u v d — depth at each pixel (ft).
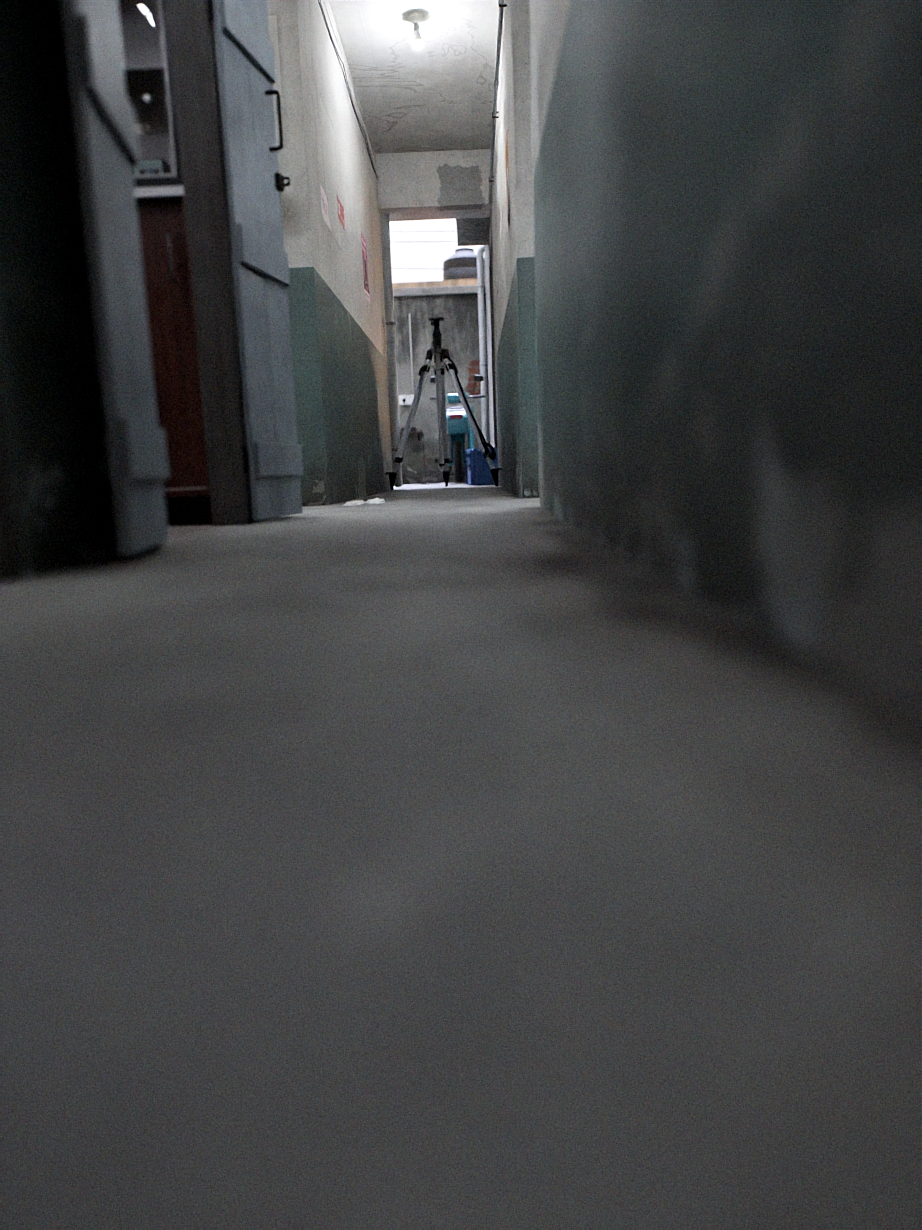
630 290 3.783
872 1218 0.482
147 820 1.090
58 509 4.434
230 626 2.510
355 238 16.884
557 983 0.713
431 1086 0.599
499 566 3.806
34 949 0.796
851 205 1.601
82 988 0.731
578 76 5.201
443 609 2.674
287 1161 0.538
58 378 4.481
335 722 1.492
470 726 1.439
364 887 0.892
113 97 4.677
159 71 7.800
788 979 0.707
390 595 3.026
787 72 1.891
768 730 1.359
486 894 0.867
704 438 2.664
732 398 2.366
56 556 4.396
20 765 1.325
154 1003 0.707
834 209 1.675
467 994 0.703
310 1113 0.578
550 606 2.655
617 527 4.339
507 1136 0.552
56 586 3.678
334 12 14.773
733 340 2.340
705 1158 0.528
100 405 4.980
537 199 8.362
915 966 0.718
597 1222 0.486
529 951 0.762
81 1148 0.555
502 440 19.958
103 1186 0.524
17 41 4.180
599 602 2.697
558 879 0.893
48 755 1.369
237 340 7.987
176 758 1.330
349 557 4.485
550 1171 0.523
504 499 12.324
